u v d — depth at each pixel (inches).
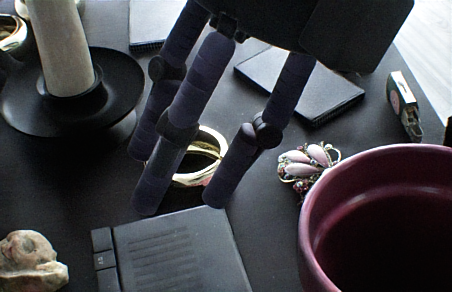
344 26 10.92
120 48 30.97
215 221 21.61
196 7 13.80
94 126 25.42
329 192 17.67
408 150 17.97
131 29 31.35
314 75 27.93
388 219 19.06
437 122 25.90
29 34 30.84
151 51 30.62
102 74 26.06
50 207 24.36
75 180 25.22
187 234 21.31
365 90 27.55
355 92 26.97
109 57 28.04
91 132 24.49
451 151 17.75
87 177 25.28
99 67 26.41
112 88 27.10
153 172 13.15
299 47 11.82
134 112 27.65
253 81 28.03
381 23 11.16
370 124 26.11
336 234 18.33
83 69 25.06
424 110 26.43
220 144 24.11
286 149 25.51
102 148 26.13
